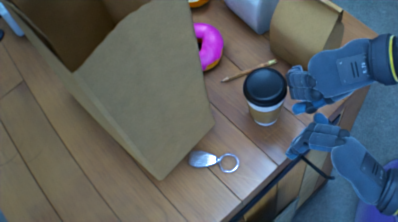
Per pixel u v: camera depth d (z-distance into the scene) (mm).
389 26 1990
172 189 597
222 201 595
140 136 477
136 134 466
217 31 714
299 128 667
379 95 1781
